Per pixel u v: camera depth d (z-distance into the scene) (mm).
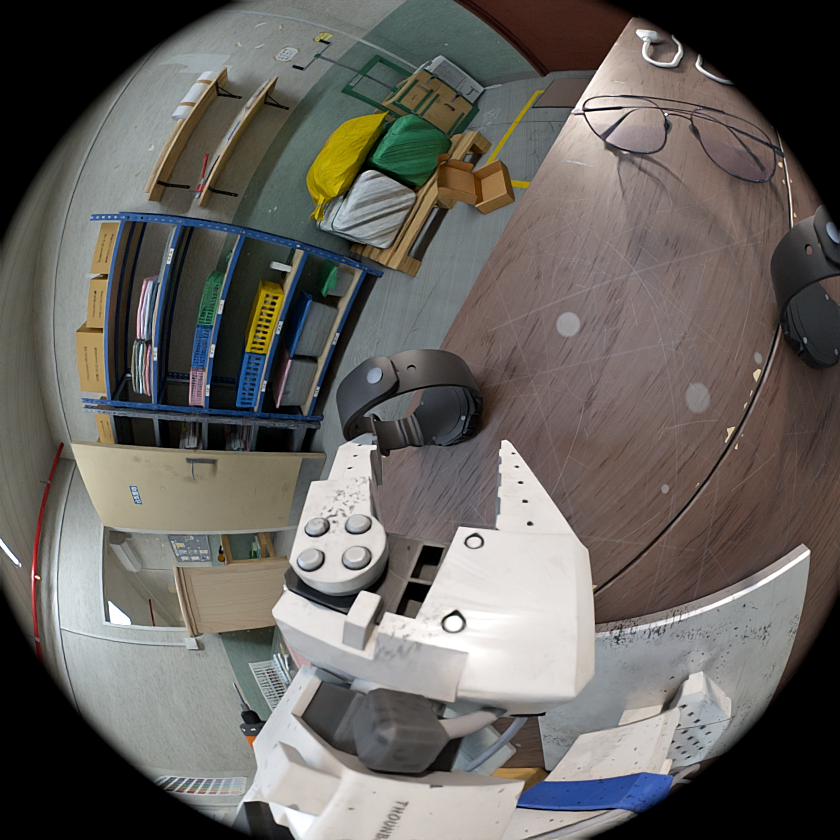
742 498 54
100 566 770
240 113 678
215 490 1614
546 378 134
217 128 672
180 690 558
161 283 914
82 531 795
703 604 51
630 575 89
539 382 137
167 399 1626
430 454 191
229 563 2448
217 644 1056
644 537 88
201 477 1492
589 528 110
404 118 863
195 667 793
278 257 1591
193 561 2754
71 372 839
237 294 1579
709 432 71
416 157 1055
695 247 67
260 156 1015
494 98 974
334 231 1340
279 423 1940
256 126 825
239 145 869
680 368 83
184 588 890
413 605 53
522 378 144
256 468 1739
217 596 1001
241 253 1415
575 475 119
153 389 1193
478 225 1116
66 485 854
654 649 59
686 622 53
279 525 2195
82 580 538
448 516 175
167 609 2988
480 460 161
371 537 57
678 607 63
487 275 163
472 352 170
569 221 119
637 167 78
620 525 99
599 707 63
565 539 53
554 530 64
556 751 63
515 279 148
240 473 1678
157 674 531
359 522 59
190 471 1415
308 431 2383
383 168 1103
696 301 73
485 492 157
